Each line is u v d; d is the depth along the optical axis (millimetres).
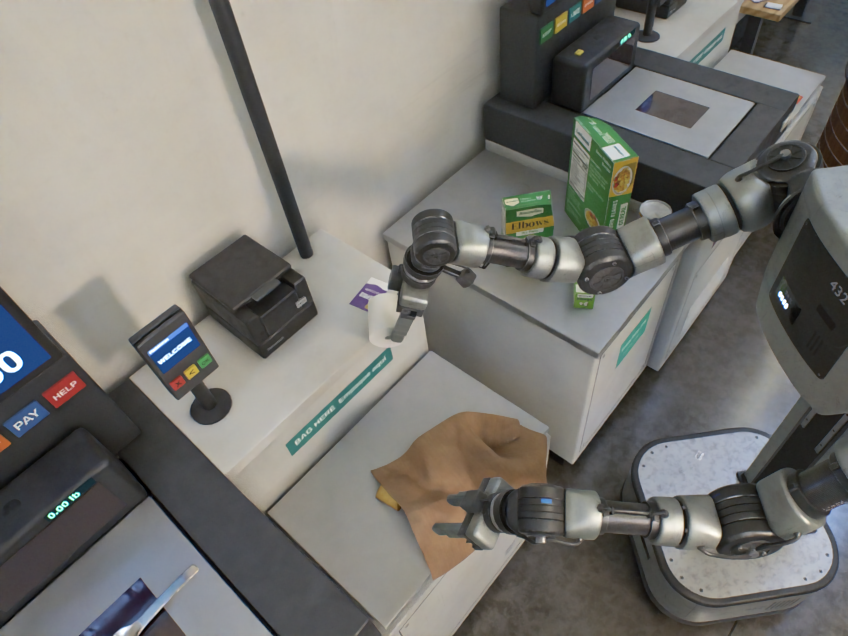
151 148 1042
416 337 1368
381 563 1125
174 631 892
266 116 1107
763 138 1503
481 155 1817
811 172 850
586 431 1704
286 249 1417
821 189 820
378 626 1092
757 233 2438
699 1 2002
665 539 874
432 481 1205
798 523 808
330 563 1134
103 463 937
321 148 1351
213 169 1160
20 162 889
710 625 1560
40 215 949
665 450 1613
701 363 2074
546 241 1005
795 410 1262
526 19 1499
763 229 2449
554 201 1654
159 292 1197
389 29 1336
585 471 1868
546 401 1645
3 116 843
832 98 2982
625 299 1413
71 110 911
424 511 1132
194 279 1182
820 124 2856
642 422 1954
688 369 2064
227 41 983
